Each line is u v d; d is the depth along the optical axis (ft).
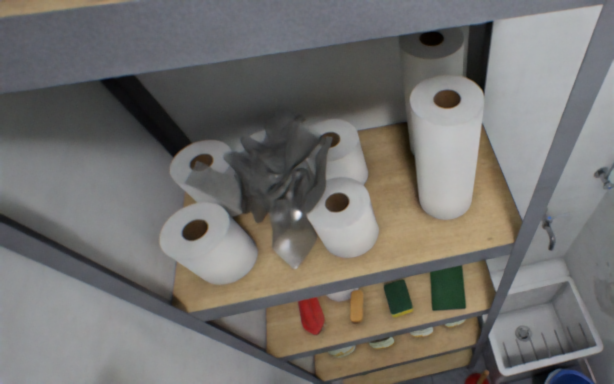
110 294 1.646
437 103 1.736
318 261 2.124
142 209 1.975
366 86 2.349
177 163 2.059
